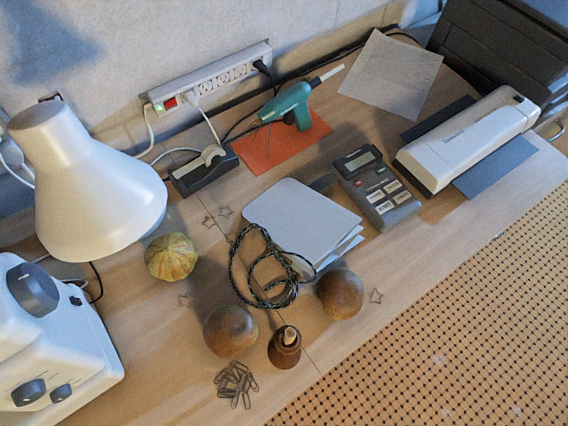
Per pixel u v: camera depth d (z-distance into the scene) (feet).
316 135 2.862
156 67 2.430
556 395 4.190
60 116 0.997
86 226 1.083
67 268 2.308
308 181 2.661
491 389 4.207
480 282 4.821
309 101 3.044
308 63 3.344
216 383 2.008
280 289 2.271
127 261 2.339
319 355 2.091
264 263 2.351
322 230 2.231
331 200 2.386
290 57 3.138
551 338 4.494
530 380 4.261
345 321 2.185
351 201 2.587
